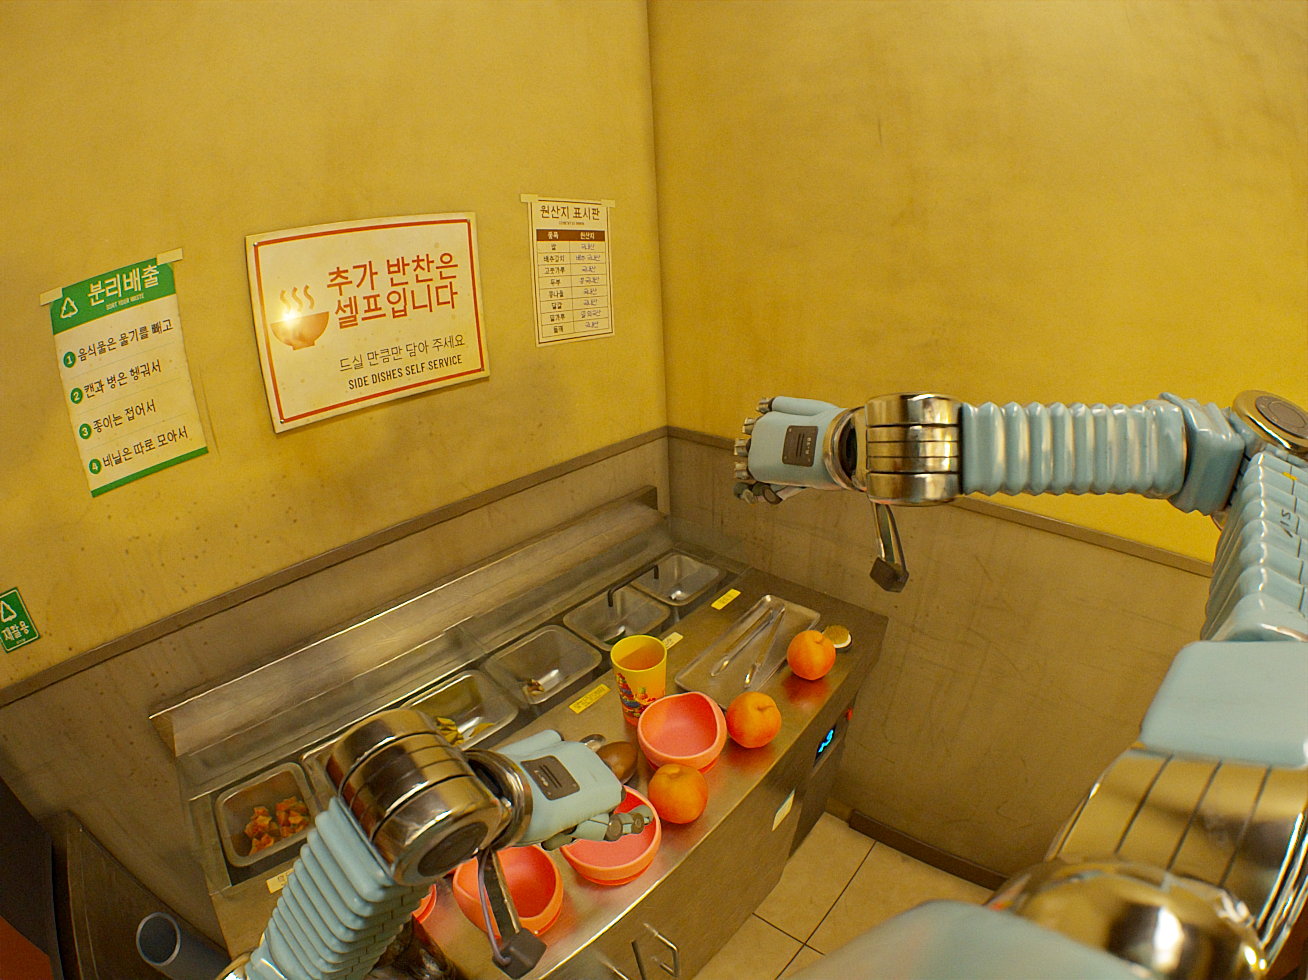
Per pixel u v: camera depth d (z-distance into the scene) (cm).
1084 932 5.2
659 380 126.8
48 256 31.4
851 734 118.2
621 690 72.0
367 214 68.0
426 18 61.8
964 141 64.5
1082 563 70.4
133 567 50.2
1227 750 7.3
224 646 62.8
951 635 92.7
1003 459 26.9
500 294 90.1
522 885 47.7
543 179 89.7
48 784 32.8
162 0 28.2
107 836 40.6
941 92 63.4
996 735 88.9
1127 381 58.5
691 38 89.8
